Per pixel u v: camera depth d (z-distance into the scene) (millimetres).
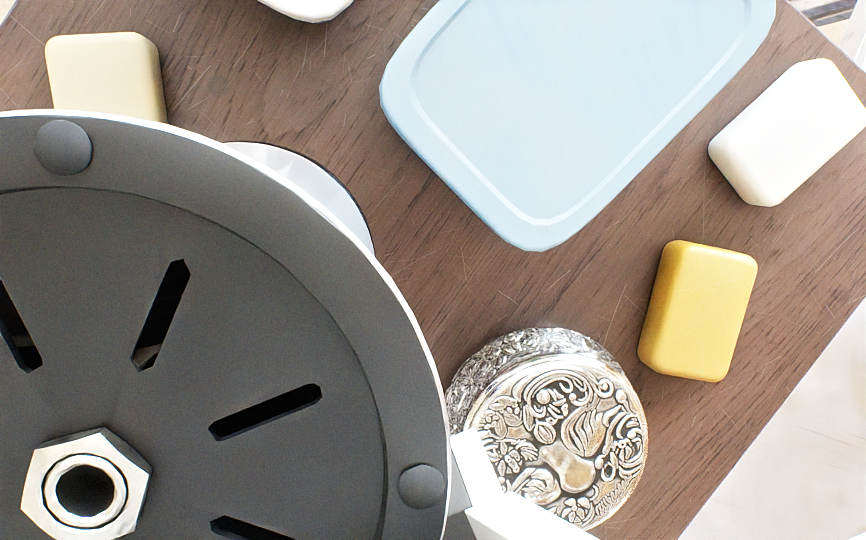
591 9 345
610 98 354
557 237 361
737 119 460
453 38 339
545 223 360
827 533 750
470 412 426
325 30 428
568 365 422
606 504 441
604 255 476
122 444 88
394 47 435
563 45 346
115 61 387
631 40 350
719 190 478
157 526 92
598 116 355
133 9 412
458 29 339
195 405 89
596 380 426
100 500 92
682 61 355
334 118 438
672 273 457
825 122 445
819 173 485
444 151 346
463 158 349
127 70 389
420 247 459
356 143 442
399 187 451
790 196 486
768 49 465
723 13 354
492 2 338
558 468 430
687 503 519
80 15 410
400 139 445
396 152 446
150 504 91
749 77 467
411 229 456
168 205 85
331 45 430
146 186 81
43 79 413
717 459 515
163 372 88
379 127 442
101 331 86
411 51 336
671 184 473
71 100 388
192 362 88
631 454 437
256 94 430
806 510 741
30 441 88
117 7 411
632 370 494
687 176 474
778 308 500
